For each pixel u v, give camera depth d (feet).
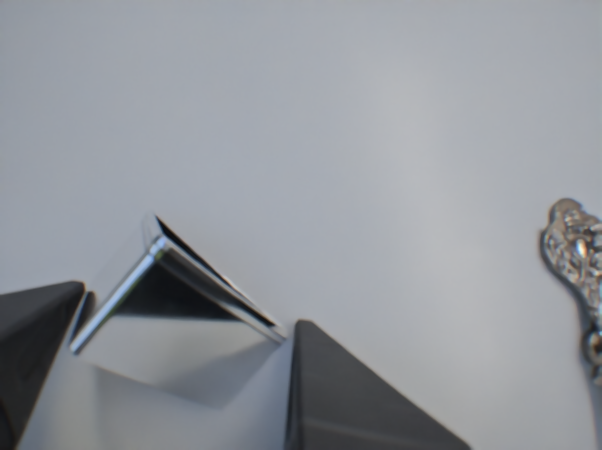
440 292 0.364
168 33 0.440
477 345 0.350
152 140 0.405
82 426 0.332
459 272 0.368
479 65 0.425
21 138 0.410
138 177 0.395
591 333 0.334
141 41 0.438
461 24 0.440
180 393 0.290
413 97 0.414
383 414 0.209
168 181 0.394
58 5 0.462
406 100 0.413
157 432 0.333
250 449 0.330
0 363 0.206
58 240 0.380
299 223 0.382
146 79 0.424
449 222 0.380
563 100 0.415
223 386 0.320
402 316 0.359
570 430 0.323
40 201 0.390
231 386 0.327
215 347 0.294
